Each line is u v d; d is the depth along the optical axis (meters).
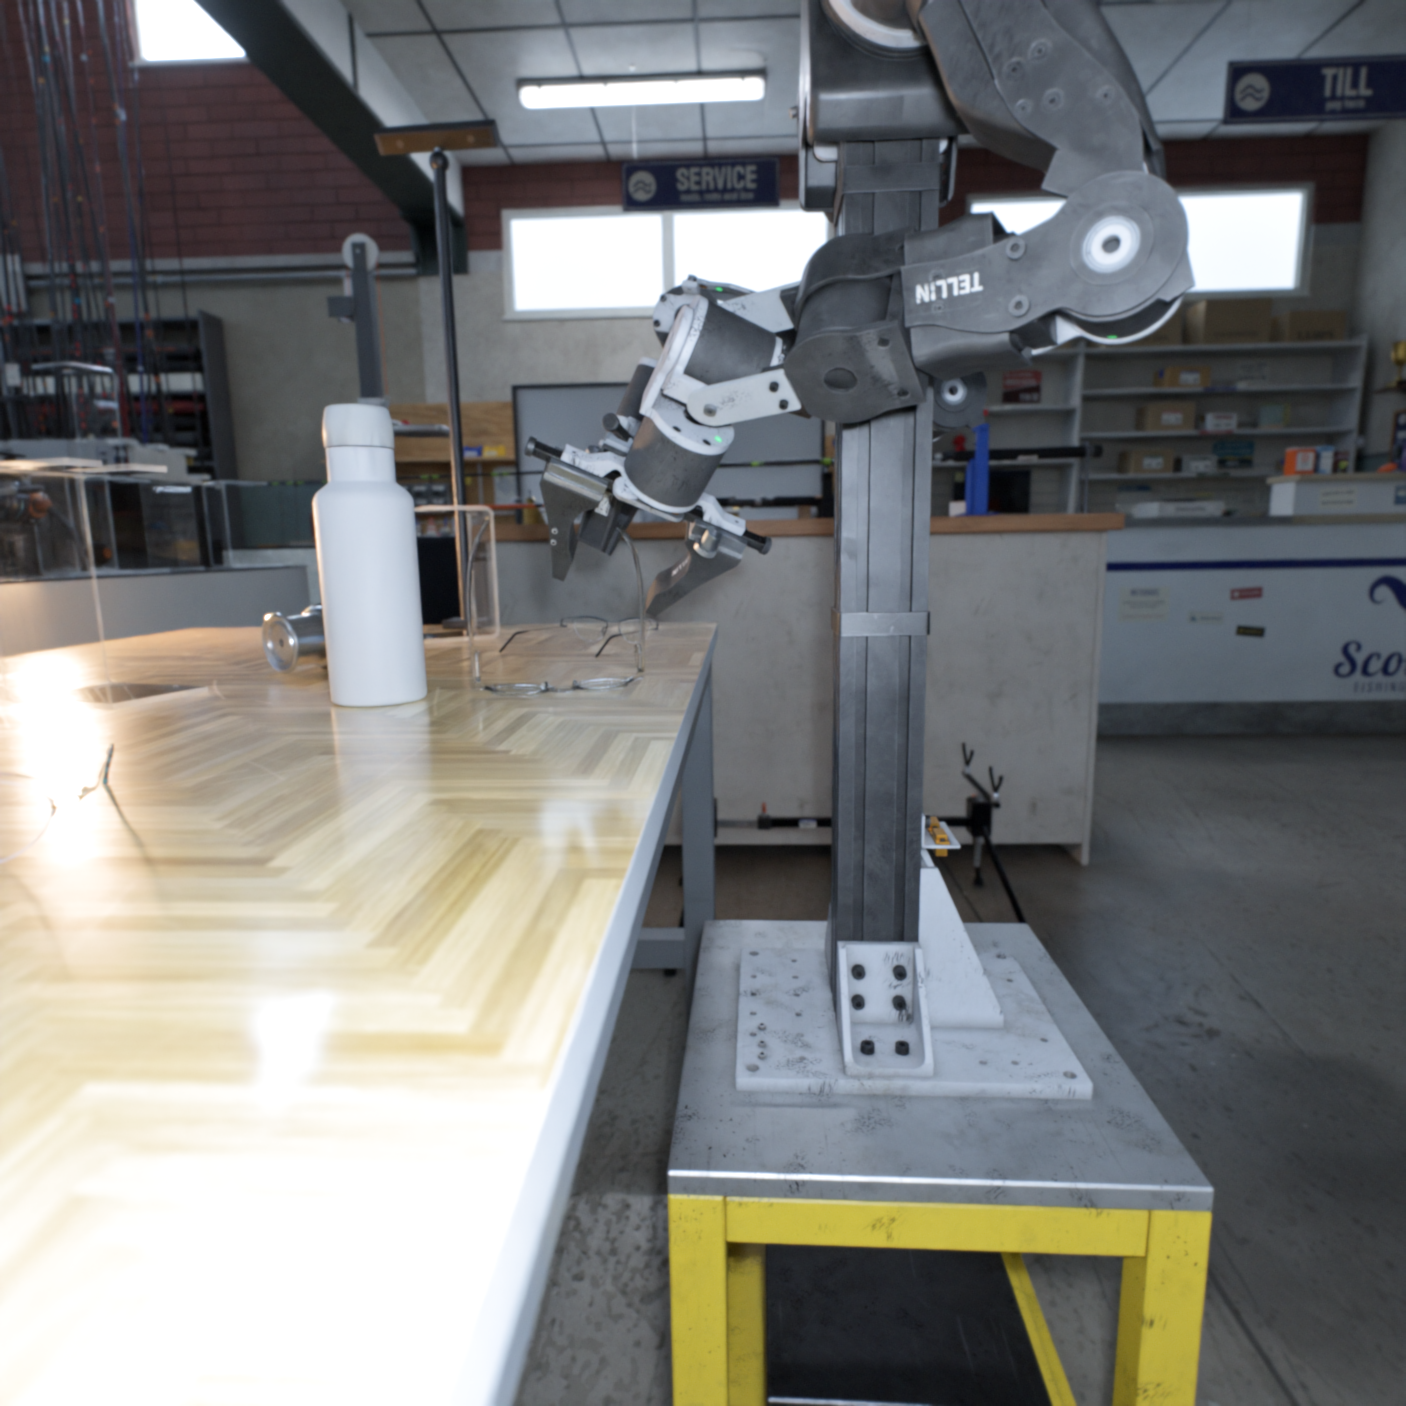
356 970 0.254
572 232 5.661
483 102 4.769
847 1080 0.605
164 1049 0.216
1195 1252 0.519
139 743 0.565
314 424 5.862
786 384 0.490
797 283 0.512
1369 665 3.762
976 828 1.904
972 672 2.245
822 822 1.934
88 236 5.716
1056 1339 0.949
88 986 0.248
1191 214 5.499
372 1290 0.144
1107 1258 1.054
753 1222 0.537
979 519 2.160
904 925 0.656
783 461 2.211
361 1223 0.159
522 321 5.699
